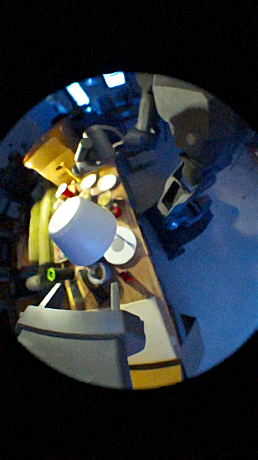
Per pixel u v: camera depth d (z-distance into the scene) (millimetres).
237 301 790
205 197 873
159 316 402
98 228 254
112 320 67
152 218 1113
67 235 215
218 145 188
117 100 3260
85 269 561
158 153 1608
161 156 1572
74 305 541
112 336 55
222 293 883
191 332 571
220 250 1016
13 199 1984
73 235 220
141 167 1580
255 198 984
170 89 123
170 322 398
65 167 628
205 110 114
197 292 976
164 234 1059
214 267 992
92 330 57
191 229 1017
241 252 925
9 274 1724
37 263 631
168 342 350
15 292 1138
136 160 1392
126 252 529
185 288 1027
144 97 236
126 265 529
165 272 1135
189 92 101
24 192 2469
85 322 63
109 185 688
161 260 1182
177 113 179
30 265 943
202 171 344
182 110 158
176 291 1045
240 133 140
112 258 540
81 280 573
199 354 496
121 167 1724
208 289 948
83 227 228
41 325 50
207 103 97
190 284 1024
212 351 671
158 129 360
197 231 995
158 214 686
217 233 1072
